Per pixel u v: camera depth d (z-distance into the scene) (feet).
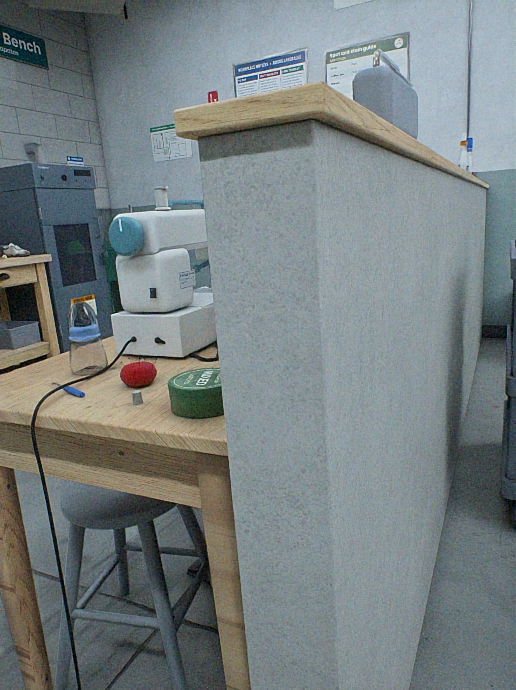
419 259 3.275
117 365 3.280
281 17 12.979
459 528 5.388
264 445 1.797
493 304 12.512
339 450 1.806
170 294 3.244
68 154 15.080
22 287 12.930
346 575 1.960
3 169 12.193
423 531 4.003
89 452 2.596
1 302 12.872
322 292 1.570
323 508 1.756
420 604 4.016
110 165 16.396
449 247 4.926
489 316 12.620
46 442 2.725
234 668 2.475
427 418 3.949
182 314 3.242
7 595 3.211
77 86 15.286
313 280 1.563
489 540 5.162
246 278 1.661
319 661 1.937
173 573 5.037
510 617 4.193
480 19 11.183
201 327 3.443
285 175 1.518
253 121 1.470
